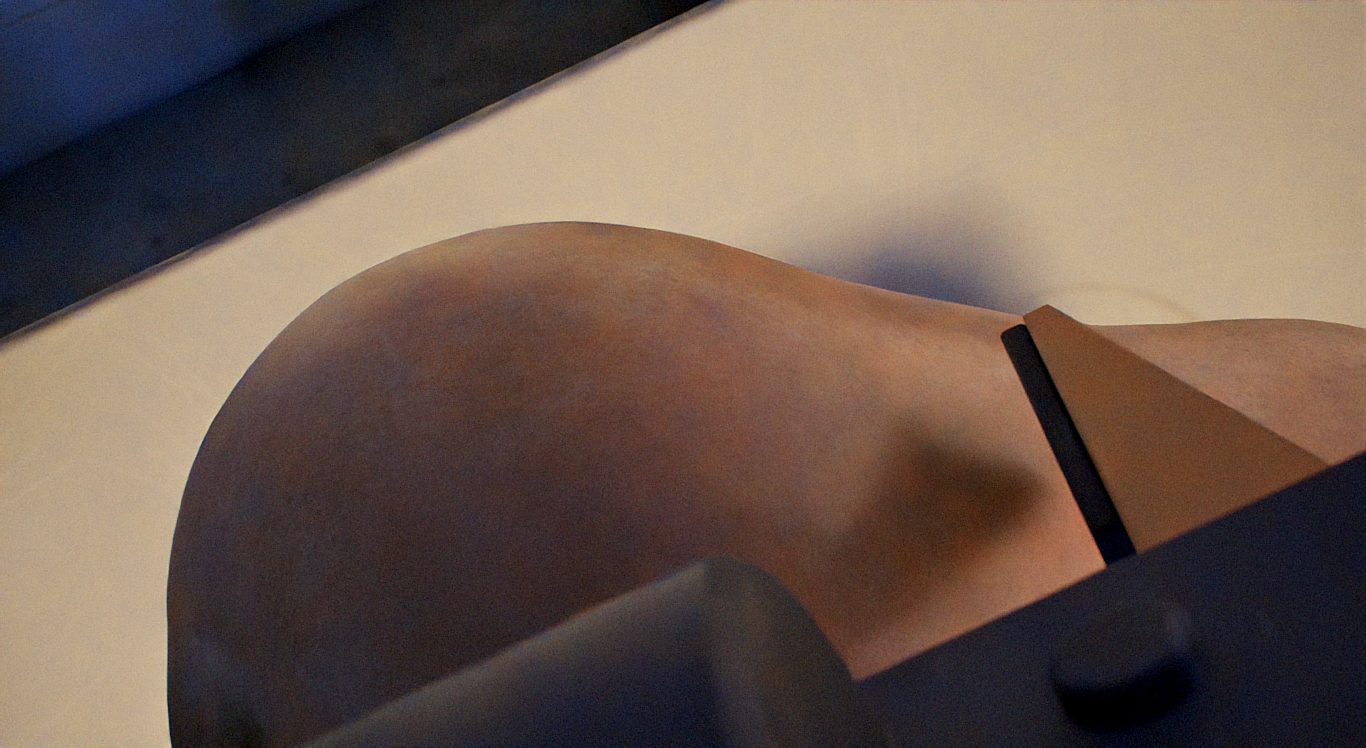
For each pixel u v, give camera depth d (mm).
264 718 172
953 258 435
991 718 103
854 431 172
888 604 167
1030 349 176
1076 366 168
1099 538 151
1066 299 435
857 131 437
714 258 183
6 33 1118
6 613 419
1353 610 98
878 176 436
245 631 172
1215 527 107
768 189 435
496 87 1348
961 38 440
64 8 1123
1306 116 442
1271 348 213
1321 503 105
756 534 163
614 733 79
